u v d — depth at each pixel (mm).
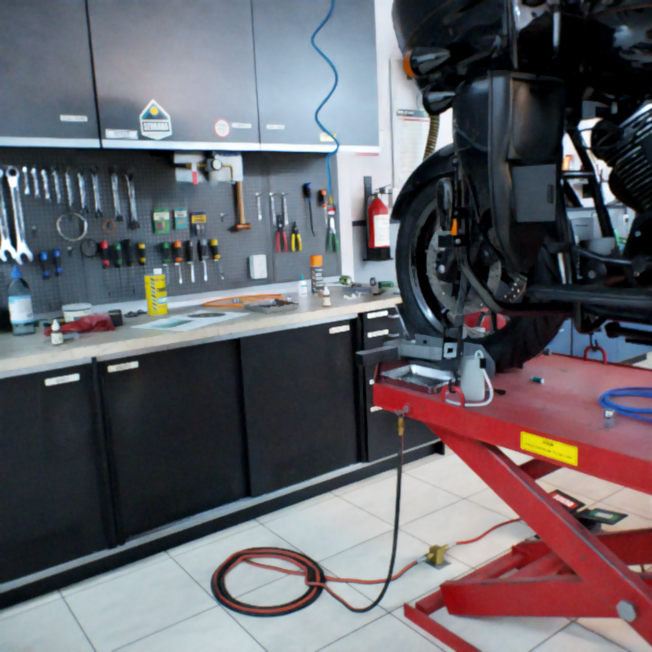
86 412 2299
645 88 1439
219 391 2641
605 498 2873
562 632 1996
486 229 1466
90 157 2991
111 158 3047
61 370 2232
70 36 2535
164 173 3208
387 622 2083
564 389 1863
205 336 2520
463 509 2829
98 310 3096
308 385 2868
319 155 3742
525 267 1556
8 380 2135
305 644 1996
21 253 2863
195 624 2119
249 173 3487
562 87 1482
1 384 2124
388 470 3283
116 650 2009
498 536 2586
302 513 2862
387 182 4100
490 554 2457
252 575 2389
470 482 3099
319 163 3777
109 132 2664
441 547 2407
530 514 1695
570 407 1700
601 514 2383
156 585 2354
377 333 3041
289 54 3123
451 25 1475
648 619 1467
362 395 3026
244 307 2947
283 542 2618
